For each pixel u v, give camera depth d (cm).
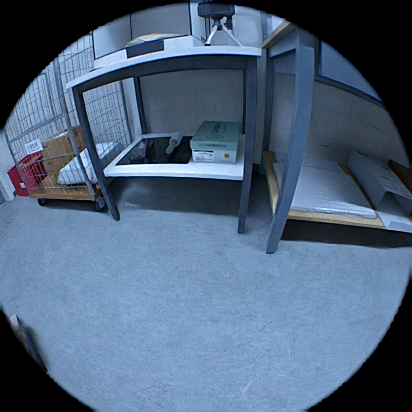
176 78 90.4
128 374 44.8
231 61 40.3
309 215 66.1
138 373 45.5
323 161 97.9
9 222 105.3
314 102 82.9
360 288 58.7
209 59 40.8
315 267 70.5
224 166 75.9
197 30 51.4
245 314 60.4
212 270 74.5
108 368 45.4
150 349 52.3
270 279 69.4
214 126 85.5
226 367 47.2
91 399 34.5
